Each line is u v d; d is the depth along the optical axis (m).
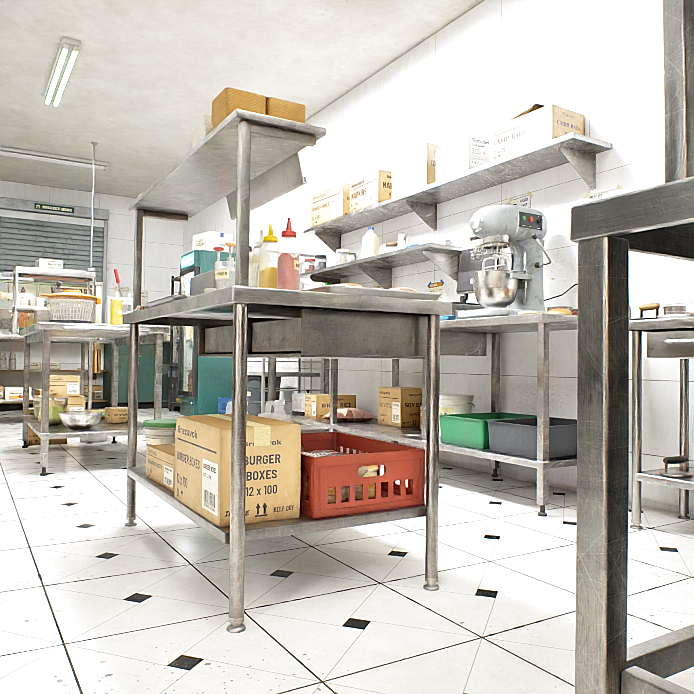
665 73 0.730
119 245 9.179
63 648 1.490
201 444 1.821
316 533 2.537
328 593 1.879
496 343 3.858
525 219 3.346
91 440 5.186
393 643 1.547
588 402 0.721
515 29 3.869
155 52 4.862
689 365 2.894
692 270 2.892
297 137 1.729
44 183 8.557
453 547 2.364
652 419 3.045
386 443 2.153
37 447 4.847
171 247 9.561
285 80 5.339
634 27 3.168
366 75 5.228
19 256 8.478
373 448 2.224
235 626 1.604
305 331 1.783
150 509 2.902
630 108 3.182
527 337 3.737
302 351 1.778
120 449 4.810
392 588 1.927
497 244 3.278
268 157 1.948
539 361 2.886
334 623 1.663
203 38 4.644
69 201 8.845
